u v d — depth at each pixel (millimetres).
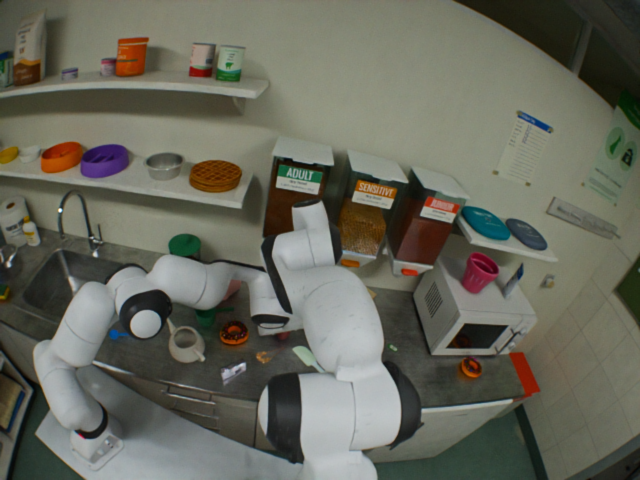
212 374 920
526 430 1809
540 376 1872
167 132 977
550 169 1139
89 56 736
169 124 960
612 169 1127
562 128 1019
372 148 1078
